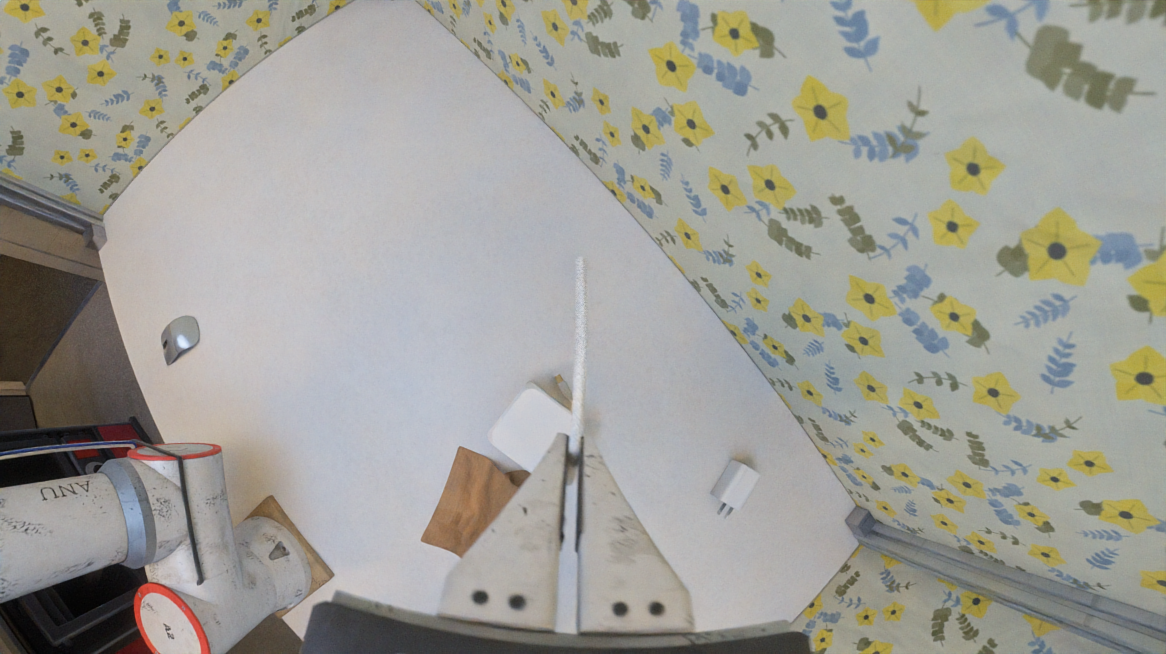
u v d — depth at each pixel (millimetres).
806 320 398
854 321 331
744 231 391
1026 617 220
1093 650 133
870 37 157
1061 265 130
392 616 77
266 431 441
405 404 486
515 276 536
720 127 315
